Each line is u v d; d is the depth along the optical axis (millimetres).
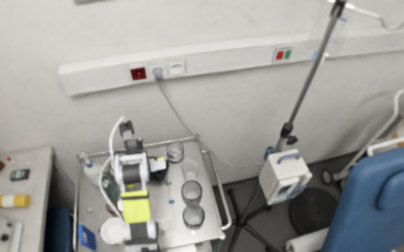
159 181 1081
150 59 872
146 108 1128
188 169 1153
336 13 474
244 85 1144
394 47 1075
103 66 850
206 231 969
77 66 852
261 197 1923
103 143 1256
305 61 1103
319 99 1355
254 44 918
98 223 988
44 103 974
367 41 1010
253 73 1097
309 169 2067
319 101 1370
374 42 1023
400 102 1609
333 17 409
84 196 1065
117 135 1230
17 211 959
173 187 1096
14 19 694
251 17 877
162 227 964
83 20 756
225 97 1181
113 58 875
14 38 738
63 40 790
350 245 986
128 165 626
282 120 1435
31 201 991
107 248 923
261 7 852
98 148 1279
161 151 1218
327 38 567
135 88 1024
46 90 928
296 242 1399
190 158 1191
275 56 967
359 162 802
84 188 1090
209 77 1063
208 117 1270
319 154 1946
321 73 1189
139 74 914
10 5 660
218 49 899
